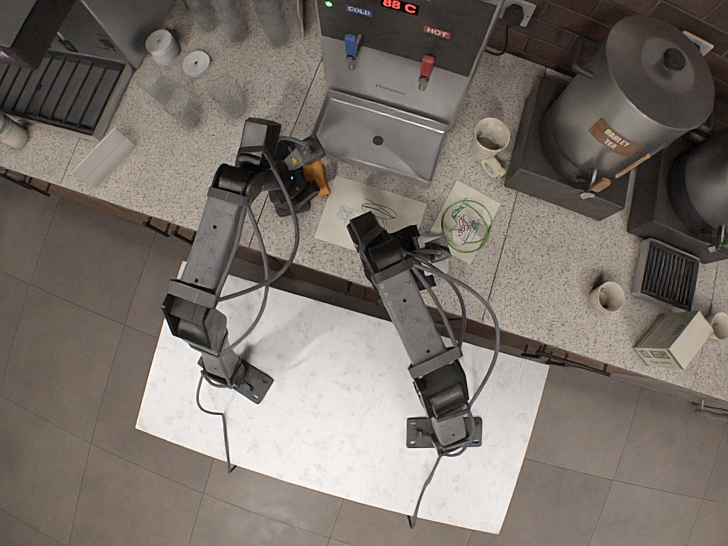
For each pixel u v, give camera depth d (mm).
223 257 718
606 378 1971
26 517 1879
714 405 1638
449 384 726
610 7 906
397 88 1038
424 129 1158
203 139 1163
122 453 1928
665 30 685
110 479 1912
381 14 783
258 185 758
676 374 1089
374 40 871
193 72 1175
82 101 1173
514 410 1115
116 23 1015
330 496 1912
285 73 1185
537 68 1190
